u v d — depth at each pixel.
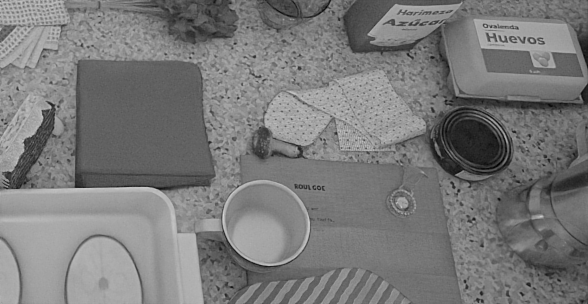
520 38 0.858
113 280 0.754
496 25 0.866
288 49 0.922
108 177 0.819
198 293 0.725
